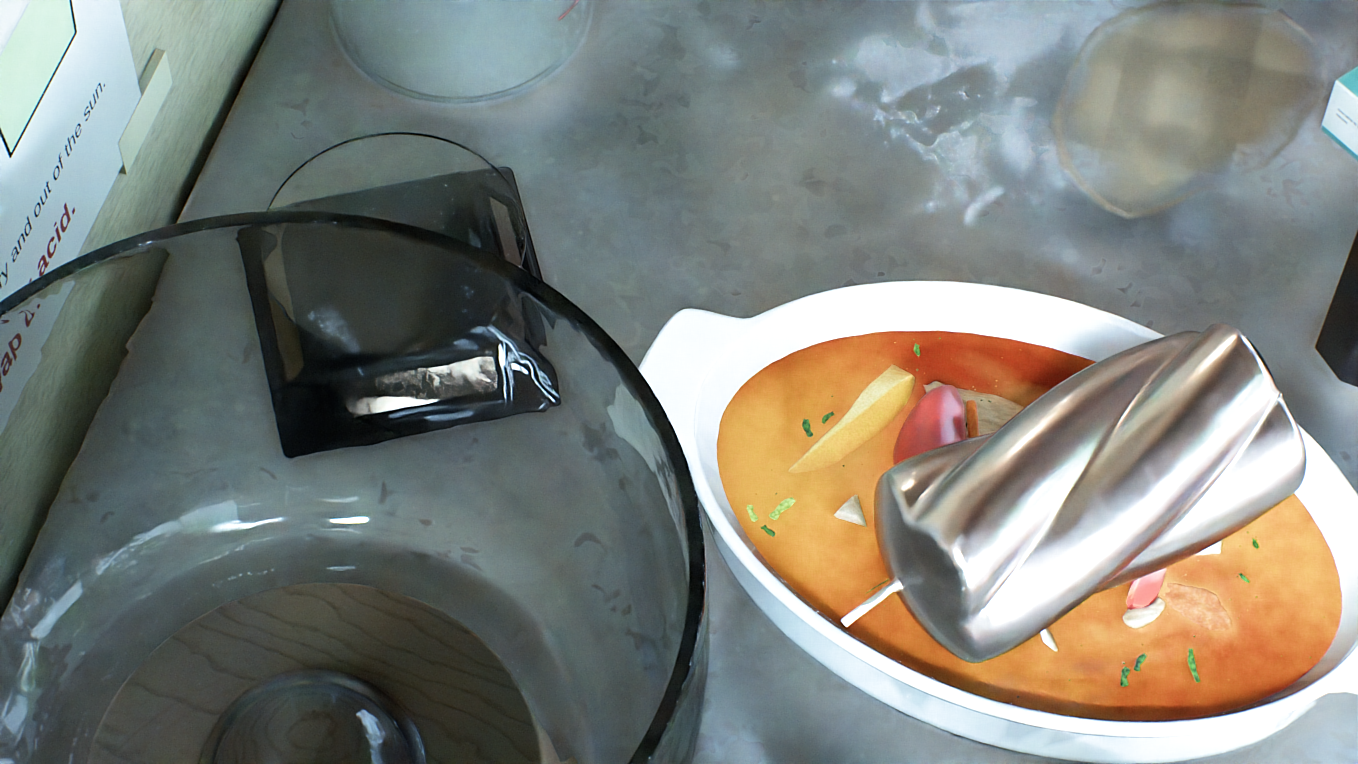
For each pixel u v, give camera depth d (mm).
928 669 904
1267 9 1101
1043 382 967
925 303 974
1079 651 908
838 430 950
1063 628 913
